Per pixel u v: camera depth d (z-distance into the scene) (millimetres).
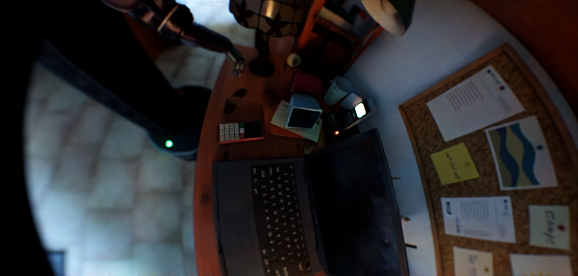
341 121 447
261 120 331
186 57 798
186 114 548
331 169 254
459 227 202
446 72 254
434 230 248
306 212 289
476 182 191
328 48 516
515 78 129
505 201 138
